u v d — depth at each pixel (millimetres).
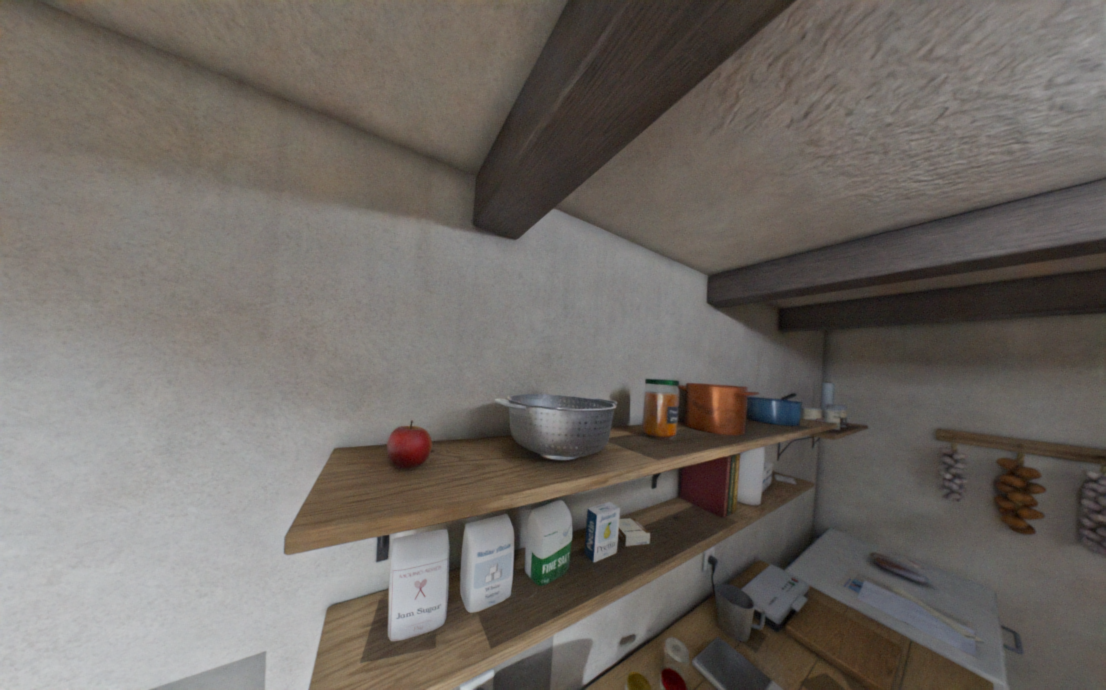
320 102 421
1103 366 1117
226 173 388
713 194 587
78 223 321
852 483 1751
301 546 237
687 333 1002
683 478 974
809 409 1481
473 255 585
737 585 1202
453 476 384
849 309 1214
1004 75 317
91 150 324
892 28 285
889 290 1064
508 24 310
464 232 573
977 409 1374
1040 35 278
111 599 342
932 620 1079
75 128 317
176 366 369
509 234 607
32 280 306
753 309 1287
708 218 679
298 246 434
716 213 655
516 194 461
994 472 1321
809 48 311
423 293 536
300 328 439
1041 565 1203
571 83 272
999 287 897
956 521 1406
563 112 303
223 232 389
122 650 347
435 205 542
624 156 501
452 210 559
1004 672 888
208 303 383
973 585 1290
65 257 317
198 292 378
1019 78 319
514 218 538
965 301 953
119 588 345
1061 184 472
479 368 599
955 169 462
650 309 889
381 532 270
